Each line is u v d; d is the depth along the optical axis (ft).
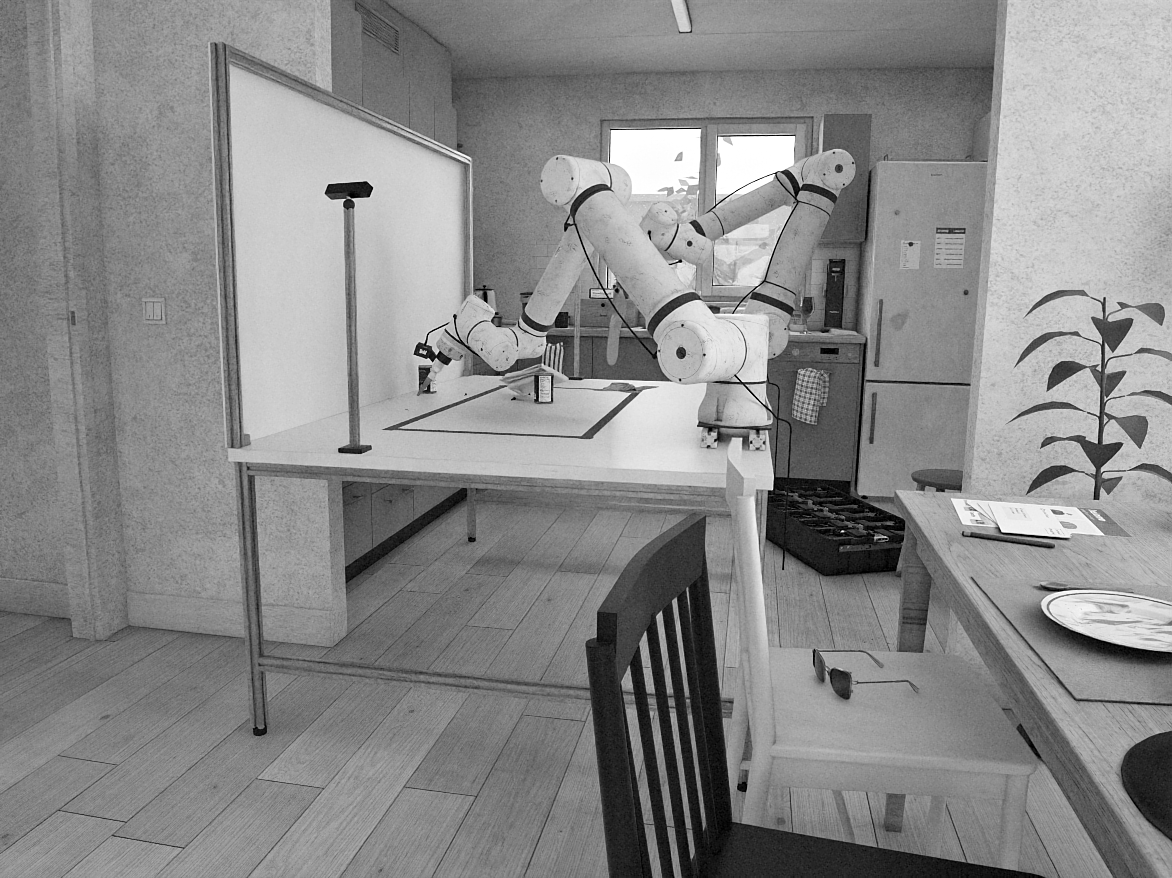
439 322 11.804
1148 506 5.652
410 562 12.289
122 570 9.664
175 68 8.669
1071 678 3.057
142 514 9.573
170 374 9.229
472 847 6.018
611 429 8.237
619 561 12.487
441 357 9.108
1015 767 4.347
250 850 5.914
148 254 9.052
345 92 10.305
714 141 17.744
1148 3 7.017
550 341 17.013
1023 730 7.672
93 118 8.875
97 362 9.143
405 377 10.706
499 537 13.591
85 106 8.753
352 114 8.851
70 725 7.521
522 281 18.862
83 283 8.840
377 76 12.893
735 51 15.940
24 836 5.954
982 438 7.829
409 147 10.471
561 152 18.268
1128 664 3.173
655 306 7.260
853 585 11.579
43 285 8.790
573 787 6.785
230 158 6.692
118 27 8.711
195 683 8.412
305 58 8.407
